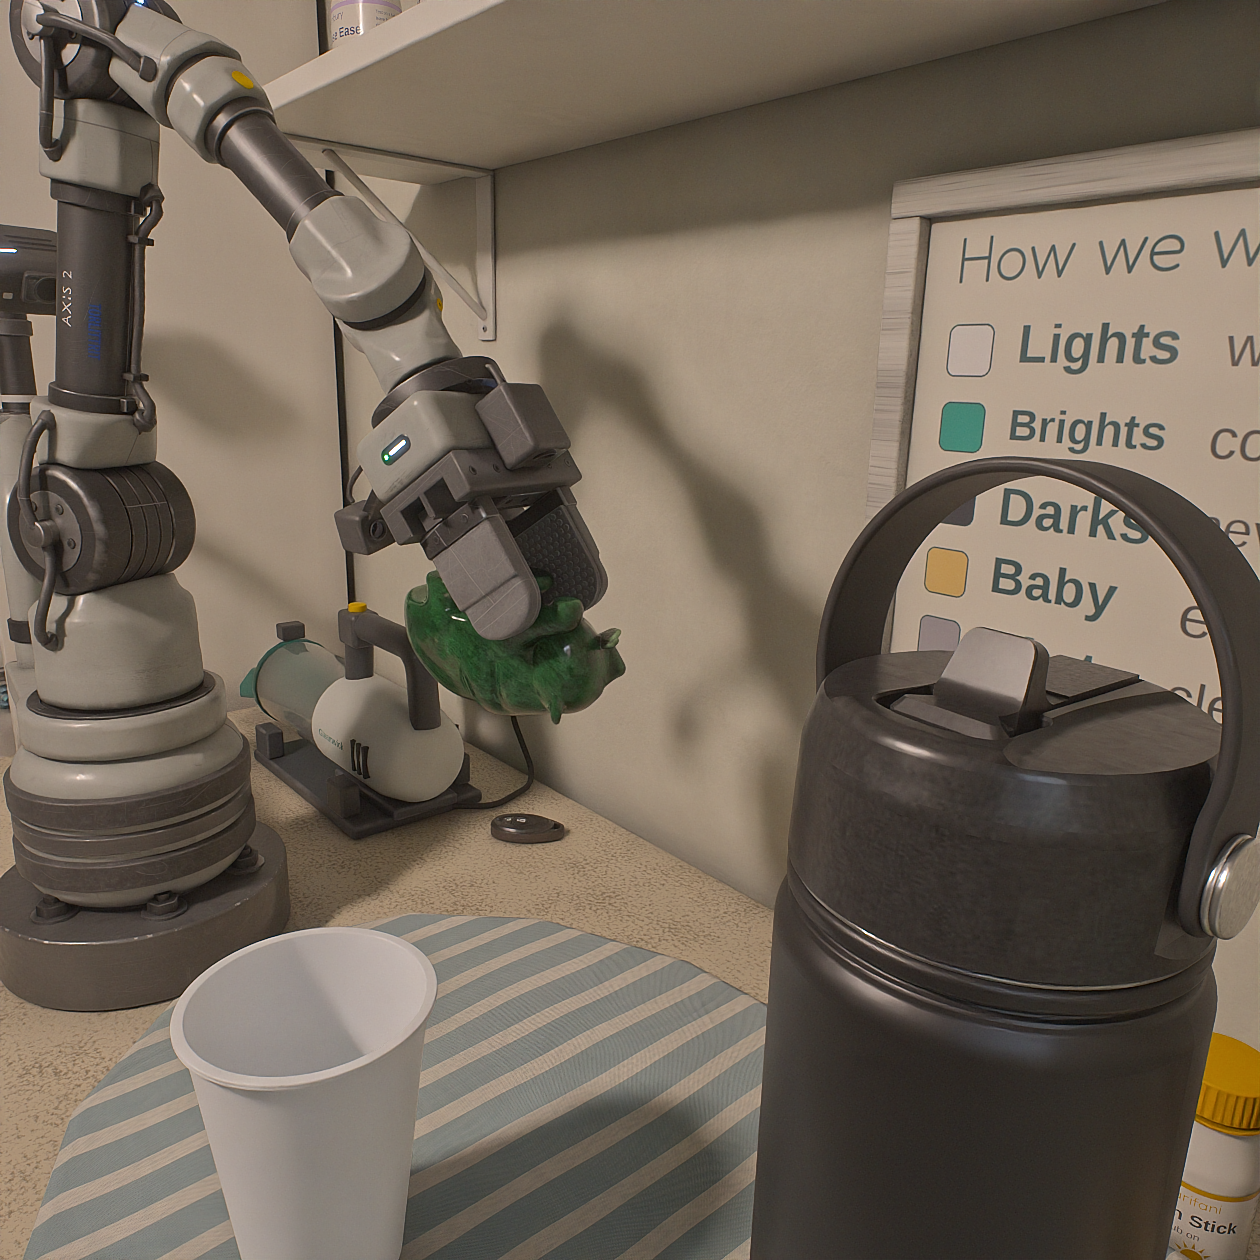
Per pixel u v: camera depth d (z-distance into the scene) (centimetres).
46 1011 57.5
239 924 61.0
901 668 17.8
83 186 51.0
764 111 62.1
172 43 47.3
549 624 45.2
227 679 110.3
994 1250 14.6
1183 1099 14.7
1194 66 43.9
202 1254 29.4
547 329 82.5
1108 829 13.1
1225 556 13.6
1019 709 14.9
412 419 43.3
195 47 47.4
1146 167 44.1
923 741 14.1
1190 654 46.9
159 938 57.4
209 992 27.7
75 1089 51.4
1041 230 49.2
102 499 54.6
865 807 14.6
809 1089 16.1
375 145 76.2
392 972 29.8
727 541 70.3
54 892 58.3
